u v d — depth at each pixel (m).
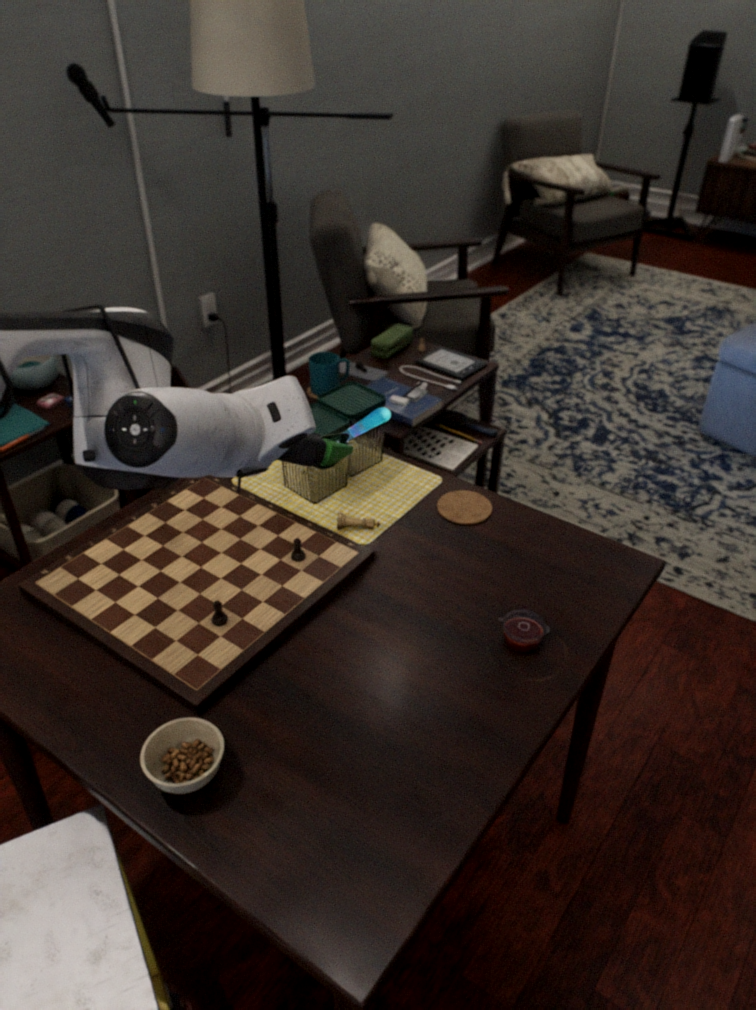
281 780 0.990
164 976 1.505
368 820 0.947
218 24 1.768
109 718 1.063
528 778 1.858
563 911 1.611
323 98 3.106
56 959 0.919
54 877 0.997
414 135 3.671
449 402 2.175
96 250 2.528
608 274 4.456
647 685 2.086
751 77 4.676
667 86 4.959
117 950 0.927
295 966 1.522
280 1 1.765
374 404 1.461
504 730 1.054
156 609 1.201
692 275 4.476
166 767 0.983
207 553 1.307
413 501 1.459
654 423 3.152
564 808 1.730
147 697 1.092
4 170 2.201
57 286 2.462
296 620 1.190
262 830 0.936
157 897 1.625
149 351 0.792
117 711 1.073
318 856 0.911
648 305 4.109
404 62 3.424
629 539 2.564
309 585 1.248
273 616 1.192
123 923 0.952
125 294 2.680
